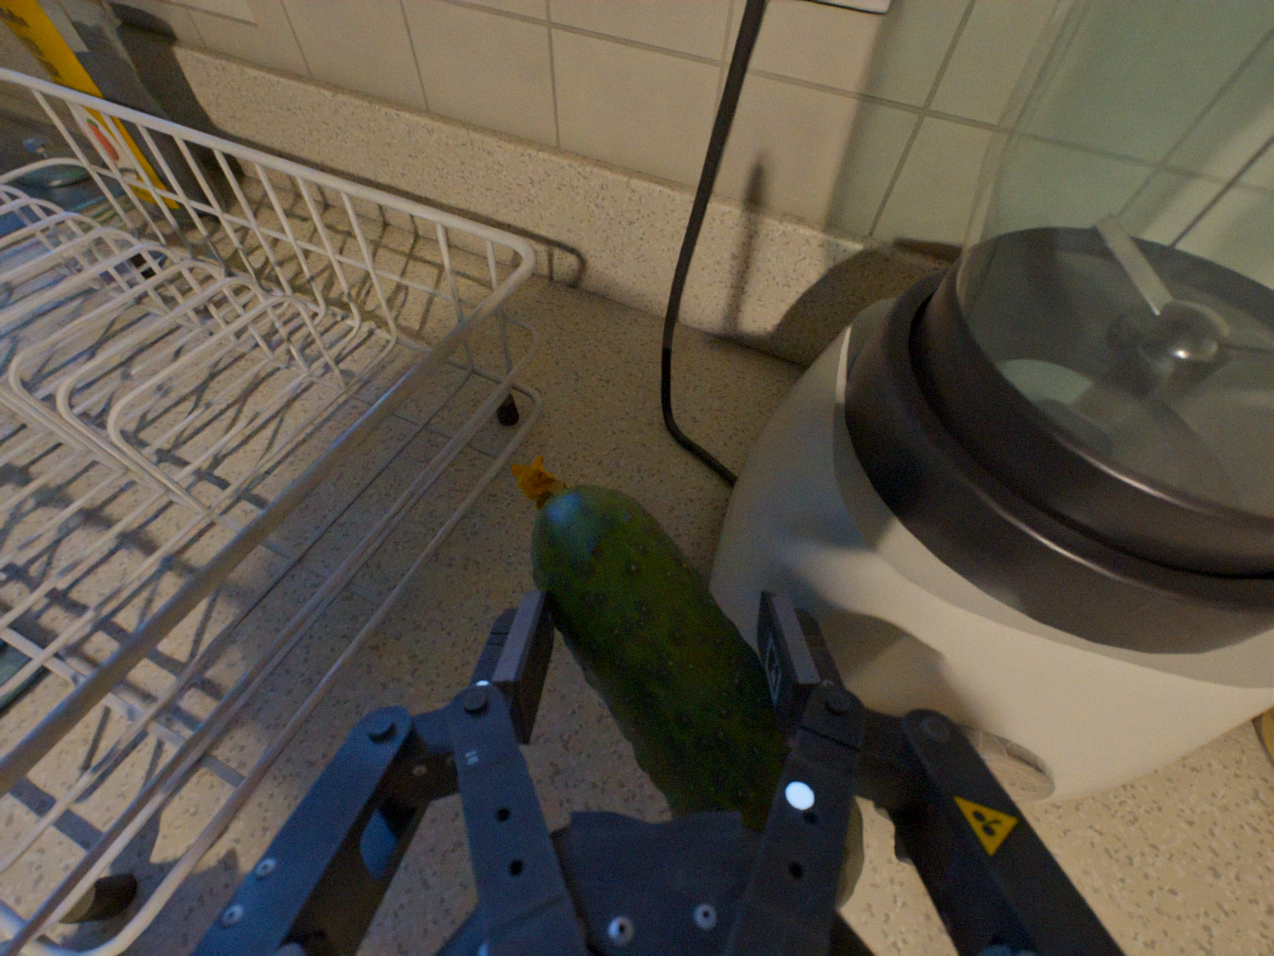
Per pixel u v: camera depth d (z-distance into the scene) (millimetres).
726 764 130
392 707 112
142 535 279
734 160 310
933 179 276
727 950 68
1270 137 64
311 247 313
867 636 149
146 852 204
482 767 99
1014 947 78
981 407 122
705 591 156
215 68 407
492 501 305
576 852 86
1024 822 89
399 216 445
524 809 87
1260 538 101
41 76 506
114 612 256
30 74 511
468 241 433
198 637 251
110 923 192
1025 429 114
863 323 191
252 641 252
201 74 418
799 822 85
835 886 76
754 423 352
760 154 302
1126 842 226
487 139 355
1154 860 223
